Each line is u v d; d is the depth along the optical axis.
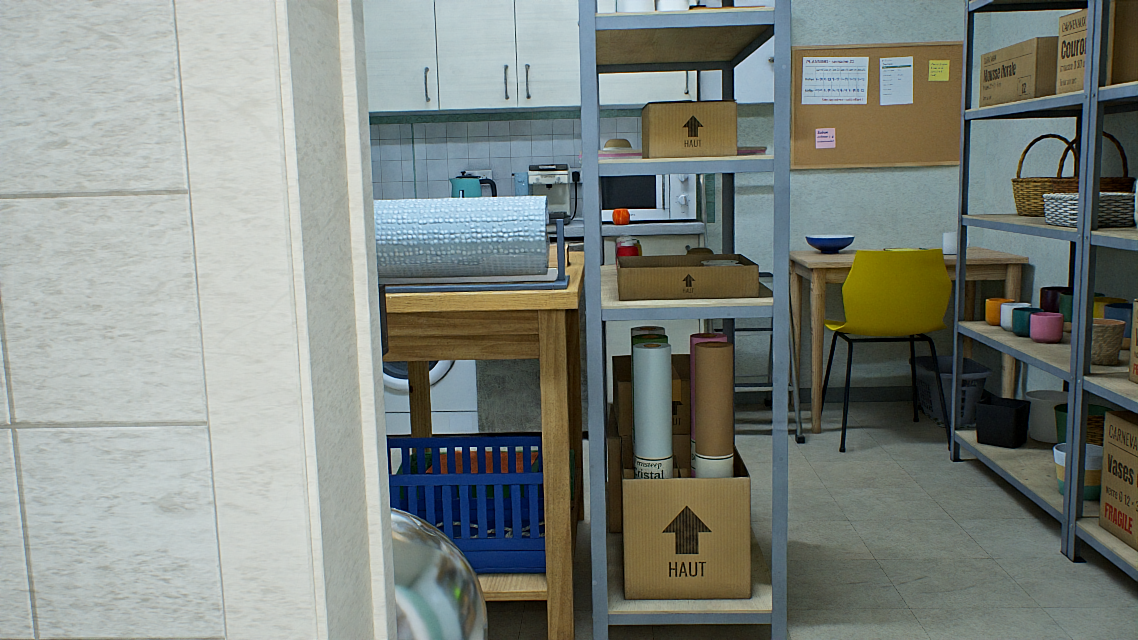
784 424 2.276
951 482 3.625
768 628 2.518
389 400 4.419
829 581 2.792
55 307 0.651
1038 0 3.581
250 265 0.638
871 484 3.627
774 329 2.244
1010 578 2.779
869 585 2.758
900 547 3.025
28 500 0.672
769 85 4.535
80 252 0.645
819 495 3.521
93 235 0.643
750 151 2.672
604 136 4.741
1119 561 2.618
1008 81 3.355
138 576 0.677
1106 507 2.781
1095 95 2.691
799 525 3.233
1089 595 2.658
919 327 4.024
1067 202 2.906
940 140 4.675
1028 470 3.346
